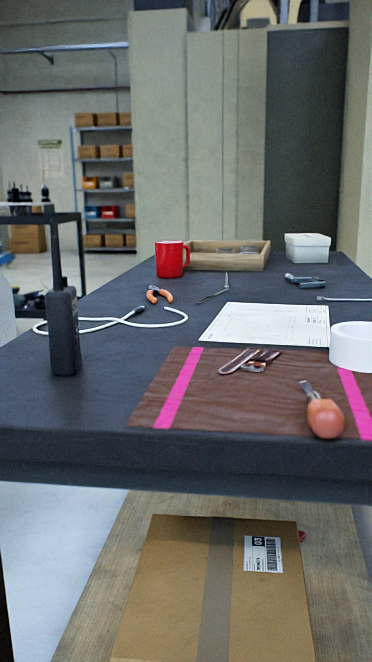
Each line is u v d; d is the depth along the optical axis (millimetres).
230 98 4694
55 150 8991
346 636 1055
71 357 706
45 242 9281
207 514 1454
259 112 4691
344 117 3727
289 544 1020
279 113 3841
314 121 3823
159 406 611
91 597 1165
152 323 986
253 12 6002
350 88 3477
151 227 5140
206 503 1504
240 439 533
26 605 1410
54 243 674
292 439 529
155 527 1077
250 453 535
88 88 8583
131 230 9171
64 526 1737
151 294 1185
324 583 1197
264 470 538
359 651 1021
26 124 8948
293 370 724
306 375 704
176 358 781
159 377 703
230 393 646
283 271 1561
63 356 703
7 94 8864
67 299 685
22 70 8730
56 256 678
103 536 1684
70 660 1010
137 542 1343
